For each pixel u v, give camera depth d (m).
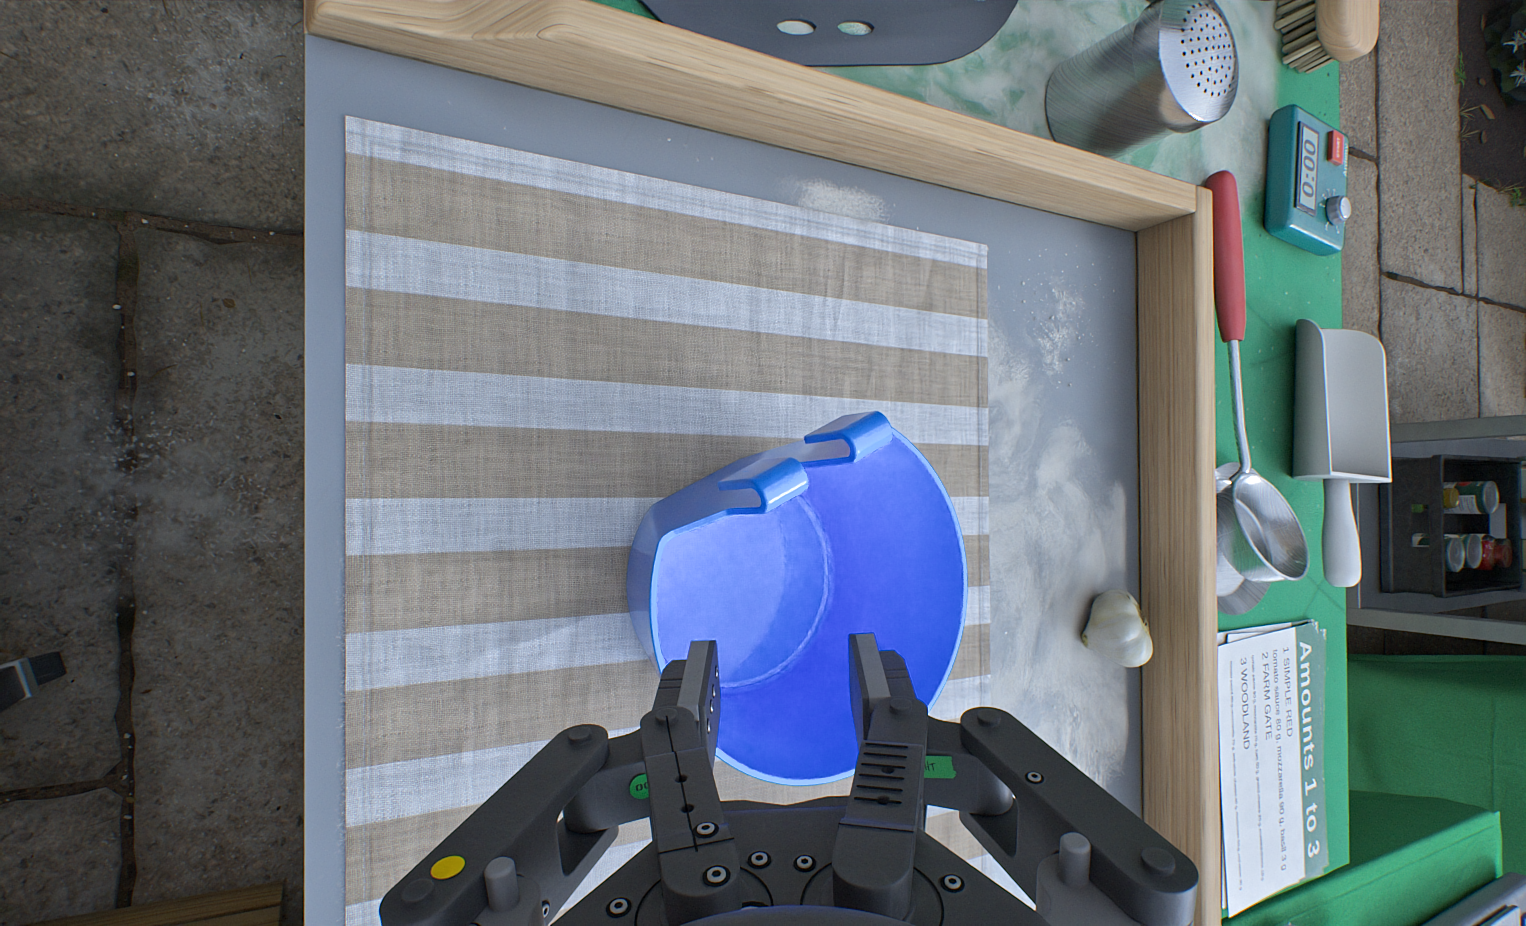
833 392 0.428
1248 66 0.645
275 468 0.949
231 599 0.927
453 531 0.335
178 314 0.906
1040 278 0.508
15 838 0.834
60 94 0.859
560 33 0.317
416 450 0.329
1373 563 1.809
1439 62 2.410
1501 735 1.545
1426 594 1.929
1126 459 0.546
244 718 0.932
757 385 0.406
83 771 0.861
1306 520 0.678
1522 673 1.606
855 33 0.457
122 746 0.880
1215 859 0.515
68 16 0.863
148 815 0.887
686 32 0.342
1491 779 1.558
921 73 0.481
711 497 0.323
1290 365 0.669
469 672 0.338
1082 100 0.505
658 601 0.376
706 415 0.392
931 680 0.359
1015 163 0.438
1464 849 0.811
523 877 0.147
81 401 0.864
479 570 0.340
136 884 0.883
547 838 0.157
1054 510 0.511
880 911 0.122
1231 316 0.595
